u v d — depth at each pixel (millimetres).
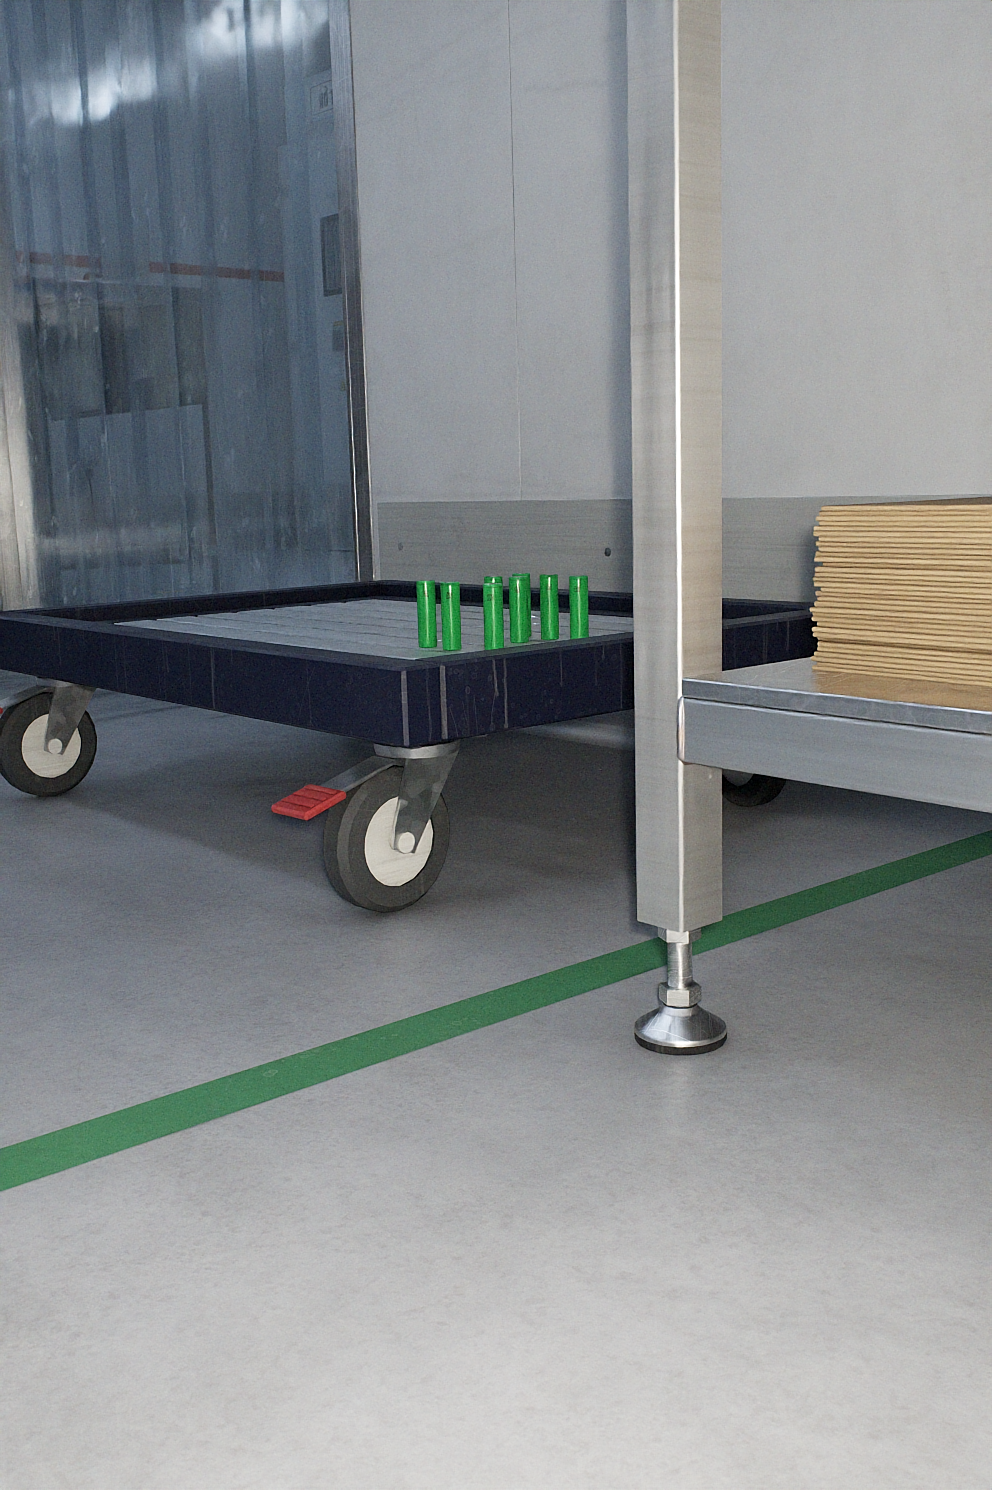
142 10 7435
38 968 1130
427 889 1265
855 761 793
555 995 1037
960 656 816
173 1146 818
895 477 1618
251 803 1696
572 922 1207
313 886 1338
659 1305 647
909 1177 757
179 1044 967
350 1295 662
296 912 1258
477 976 1083
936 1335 619
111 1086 902
